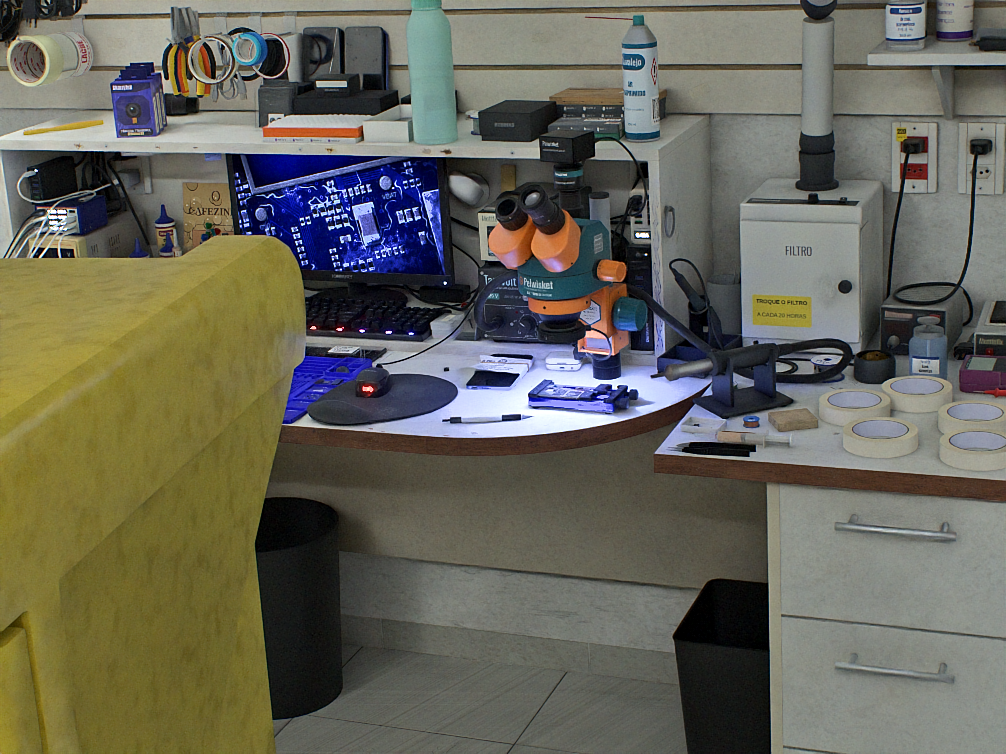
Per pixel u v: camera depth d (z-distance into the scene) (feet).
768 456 8.604
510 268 9.481
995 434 8.482
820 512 8.628
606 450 11.136
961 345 9.817
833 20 9.707
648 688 11.748
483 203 11.086
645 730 11.236
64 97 11.987
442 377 10.044
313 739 11.376
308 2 11.142
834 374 9.502
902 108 10.045
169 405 4.928
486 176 11.059
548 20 10.624
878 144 10.215
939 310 9.702
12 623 4.184
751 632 10.934
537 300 9.210
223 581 5.464
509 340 10.419
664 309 9.745
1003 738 8.648
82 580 4.542
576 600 11.835
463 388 9.840
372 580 12.364
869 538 8.579
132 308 5.001
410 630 12.373
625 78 9.745
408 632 12.384
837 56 10.086
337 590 11.707
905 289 10.083
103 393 4.529
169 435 4.930
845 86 10.121
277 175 11.096
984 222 10.137
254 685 5.899
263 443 5.785
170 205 11.936
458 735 11.319
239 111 11.563
